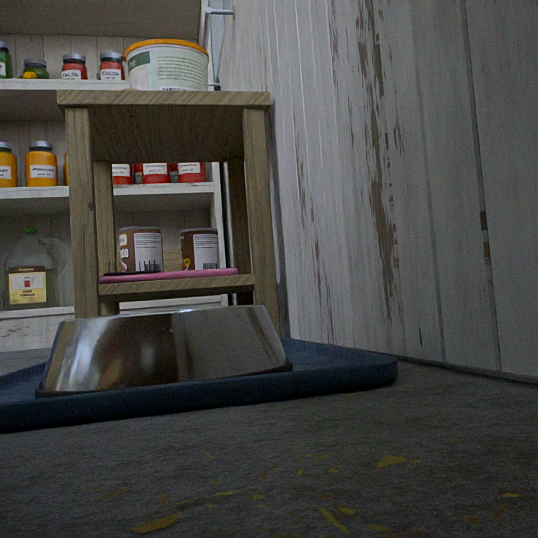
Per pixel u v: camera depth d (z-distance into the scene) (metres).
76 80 1.999
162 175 2.090
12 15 2.138
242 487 0.194
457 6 0.401
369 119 0.586
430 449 0.224
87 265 0.981
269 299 1.048
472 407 0.301
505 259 0.361
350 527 0.152
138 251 1.149
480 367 0.399
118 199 2.066
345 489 0.183
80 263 0.979
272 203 1.172
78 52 2.321
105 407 0.349
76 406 0.345
